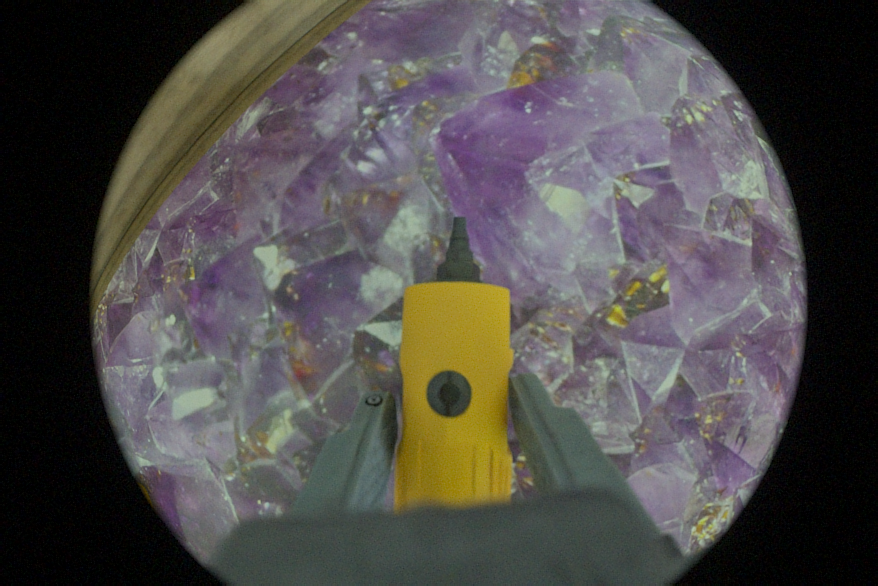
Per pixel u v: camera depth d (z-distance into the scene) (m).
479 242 0.136
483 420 0.090
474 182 0.138
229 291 0.151
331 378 0.140
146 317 0.159
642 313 0.124
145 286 0.160
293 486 0.139
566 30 0.138
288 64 0.159
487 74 0.141
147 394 0.155
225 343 0.149
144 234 0.164
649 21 0.132
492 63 0.142
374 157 0.146
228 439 0.145
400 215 0.142
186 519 0.147
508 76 0.140
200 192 0.159
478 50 0.143
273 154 0.154
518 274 0.132
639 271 0.126
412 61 0.147
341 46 0.154
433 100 0.144
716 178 0.124
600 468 0.064
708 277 0.121
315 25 0.158
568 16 0.138
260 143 0.156
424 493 0.088
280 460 0.141
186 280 0.156
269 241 0.150
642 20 0.133
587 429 0.077
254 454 0.143
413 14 0.150
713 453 0.116
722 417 0.116
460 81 0.143
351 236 0.144
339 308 0.142
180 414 0.151
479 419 0.090
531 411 0.089
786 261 0.116
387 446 0.098
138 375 0.157
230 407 0.146
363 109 0.149
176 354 0.154
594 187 0.131
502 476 0.093
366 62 0.151
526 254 0.133
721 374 0.118
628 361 0.124
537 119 0.136
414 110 0.145
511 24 0.142
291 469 0.140
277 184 0.152
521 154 0.136
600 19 0.136
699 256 0.123
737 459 0.113
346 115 0.150
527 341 0.130
